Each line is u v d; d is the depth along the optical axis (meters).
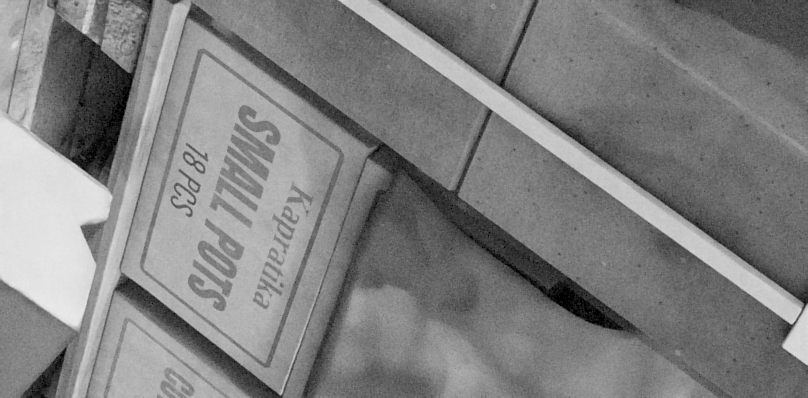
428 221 2.150
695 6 1.911
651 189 1.928
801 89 1.869
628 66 1.876
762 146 1.830
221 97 2.290
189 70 2.300
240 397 2.524
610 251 1.994
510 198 2.038
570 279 2.197
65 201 0.116
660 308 1.990
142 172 2.424
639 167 1.924
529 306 2.107
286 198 2.305
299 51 2.112
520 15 1.921
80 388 2.685
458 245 2.131
